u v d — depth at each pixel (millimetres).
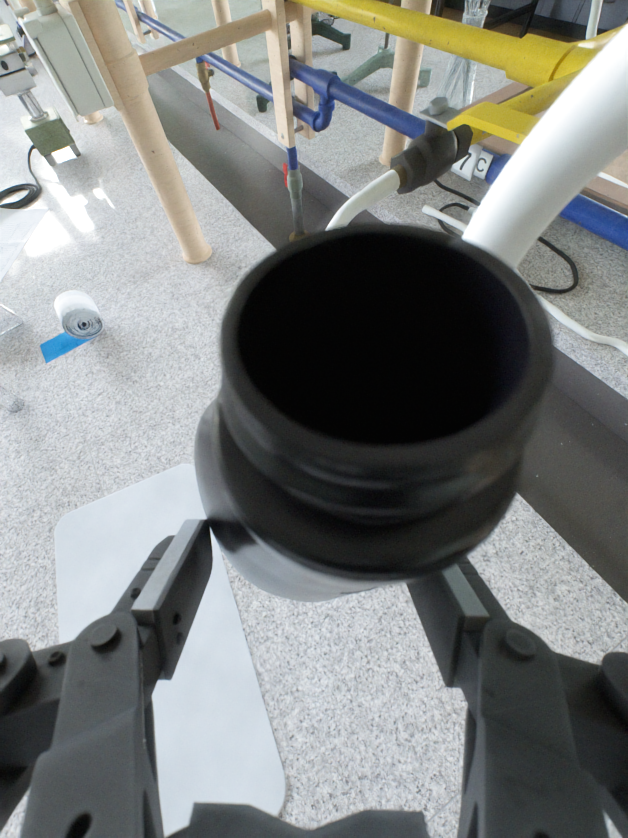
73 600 421
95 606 415
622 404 507
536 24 3128
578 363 533
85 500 485
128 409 552
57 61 398
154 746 63
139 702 52
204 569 102
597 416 553
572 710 55
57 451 529
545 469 529
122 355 609
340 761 327
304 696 353
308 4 452
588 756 55
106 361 607
